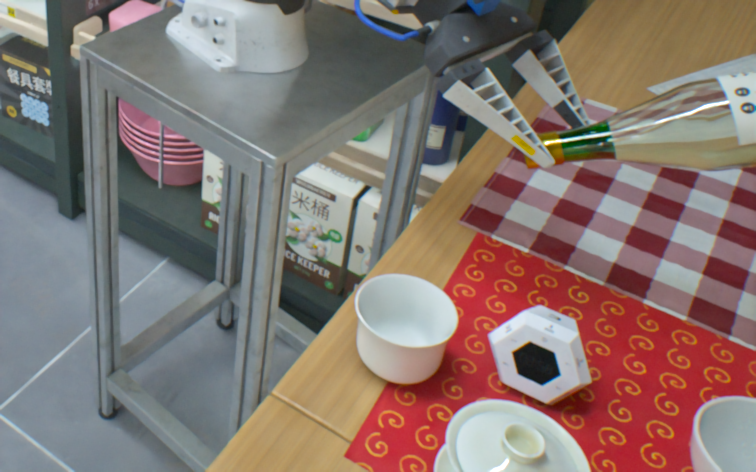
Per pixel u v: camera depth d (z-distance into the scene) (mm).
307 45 1318
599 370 769
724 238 910
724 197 967
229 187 1774
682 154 715
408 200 1452
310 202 1805
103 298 1583
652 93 1148
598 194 973
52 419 1776
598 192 975
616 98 1139
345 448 706
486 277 867
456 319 737
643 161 739
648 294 845
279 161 1099
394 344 718
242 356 1309
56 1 1958
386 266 881
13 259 2168
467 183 992
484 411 669
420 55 1306
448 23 796
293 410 737
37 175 2349
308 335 1780
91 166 1449
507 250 899
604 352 786
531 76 817
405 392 751
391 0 842
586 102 1130
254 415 733
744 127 689
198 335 1959
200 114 1177
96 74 1333
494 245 905
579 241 909
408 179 1409
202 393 1827
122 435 1743
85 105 1387
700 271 871
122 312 2019
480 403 670
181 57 1306
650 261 883
